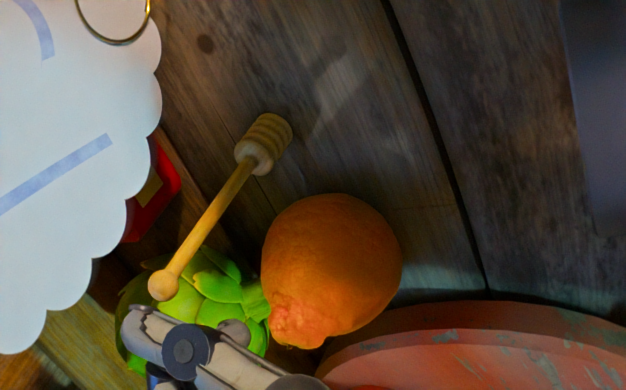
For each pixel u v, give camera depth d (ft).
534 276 0.897
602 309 0.880
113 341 1.375
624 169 0.375
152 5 0.833
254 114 0.906
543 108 0.693
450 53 0.701
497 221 0.853
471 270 0.946
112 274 1.404
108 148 0.629
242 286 1.086
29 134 0.532
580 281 0.861
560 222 0.802
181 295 1.000
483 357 0.913
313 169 0.936
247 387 0.446
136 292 1.038
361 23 0.723
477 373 0.953
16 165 0.516
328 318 0.813
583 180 0.736
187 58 0.880
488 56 0.680
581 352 0.821
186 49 0.868
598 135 0.377
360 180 0.911
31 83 0.534
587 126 0.380
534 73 0.667
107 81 0.630
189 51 0.869
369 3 0.698
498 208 0.836
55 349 1.214
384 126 0.821
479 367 0.938
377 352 1.025
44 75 0.550
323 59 0.785
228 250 1.193
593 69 0.374
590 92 0.375
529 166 0.762
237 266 1.161
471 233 0.915
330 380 1.176
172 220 1.205
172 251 1.292
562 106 0.678
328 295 0.799
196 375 0.462
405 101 0.778
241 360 0.470
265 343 1.120
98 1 0.616
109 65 0.633
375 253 0.823
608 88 0.367
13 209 0.510
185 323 0.485
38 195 0.539
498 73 0.690
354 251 0.811
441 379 1.010
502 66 0.681
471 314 0.930
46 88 0.552
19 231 0.515
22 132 0.524
